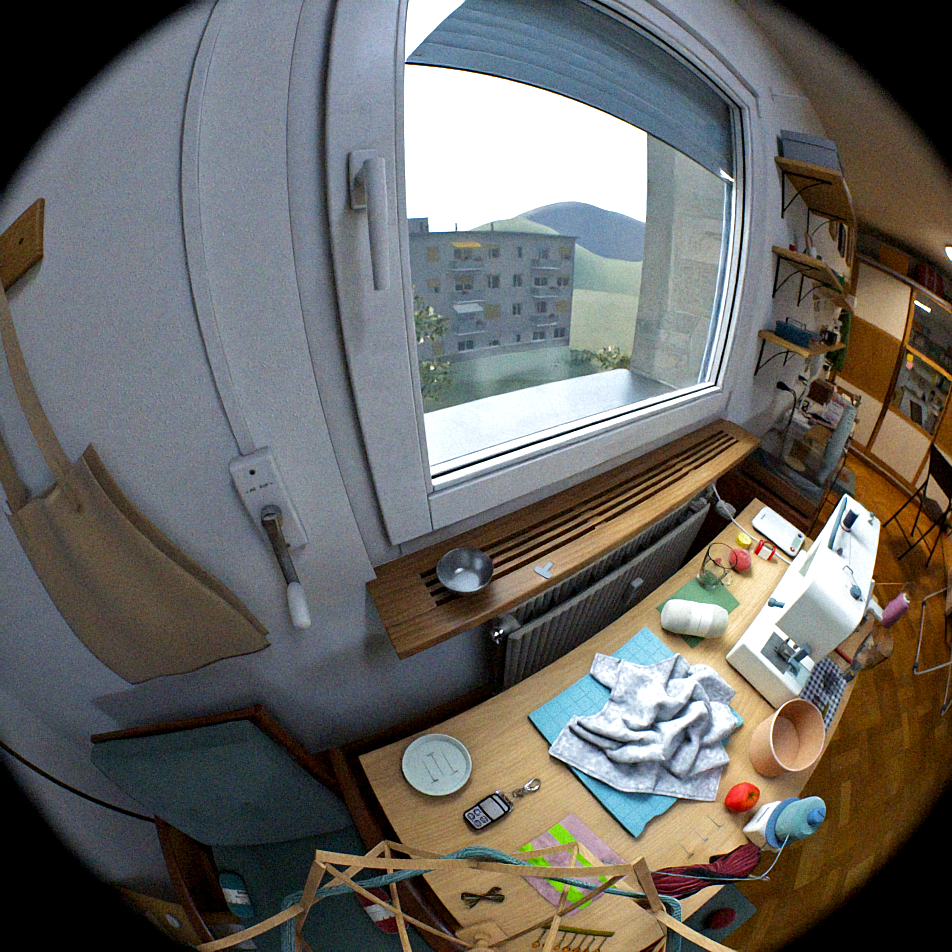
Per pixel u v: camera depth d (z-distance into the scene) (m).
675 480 0.787
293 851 0.402
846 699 0.363
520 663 0.809
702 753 0.379
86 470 0.190
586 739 0.450
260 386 0.324
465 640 0.855
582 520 0.676
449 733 0.485
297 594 0.392
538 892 0.242
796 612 0.383
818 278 0.808
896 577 1.208
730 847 0.226
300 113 0.185
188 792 0.293
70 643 0.252
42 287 0.094
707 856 0.229
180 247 0.196
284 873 0.333
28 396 0.115
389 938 0.223
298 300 0.299
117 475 0.257
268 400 0.337
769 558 0.729
